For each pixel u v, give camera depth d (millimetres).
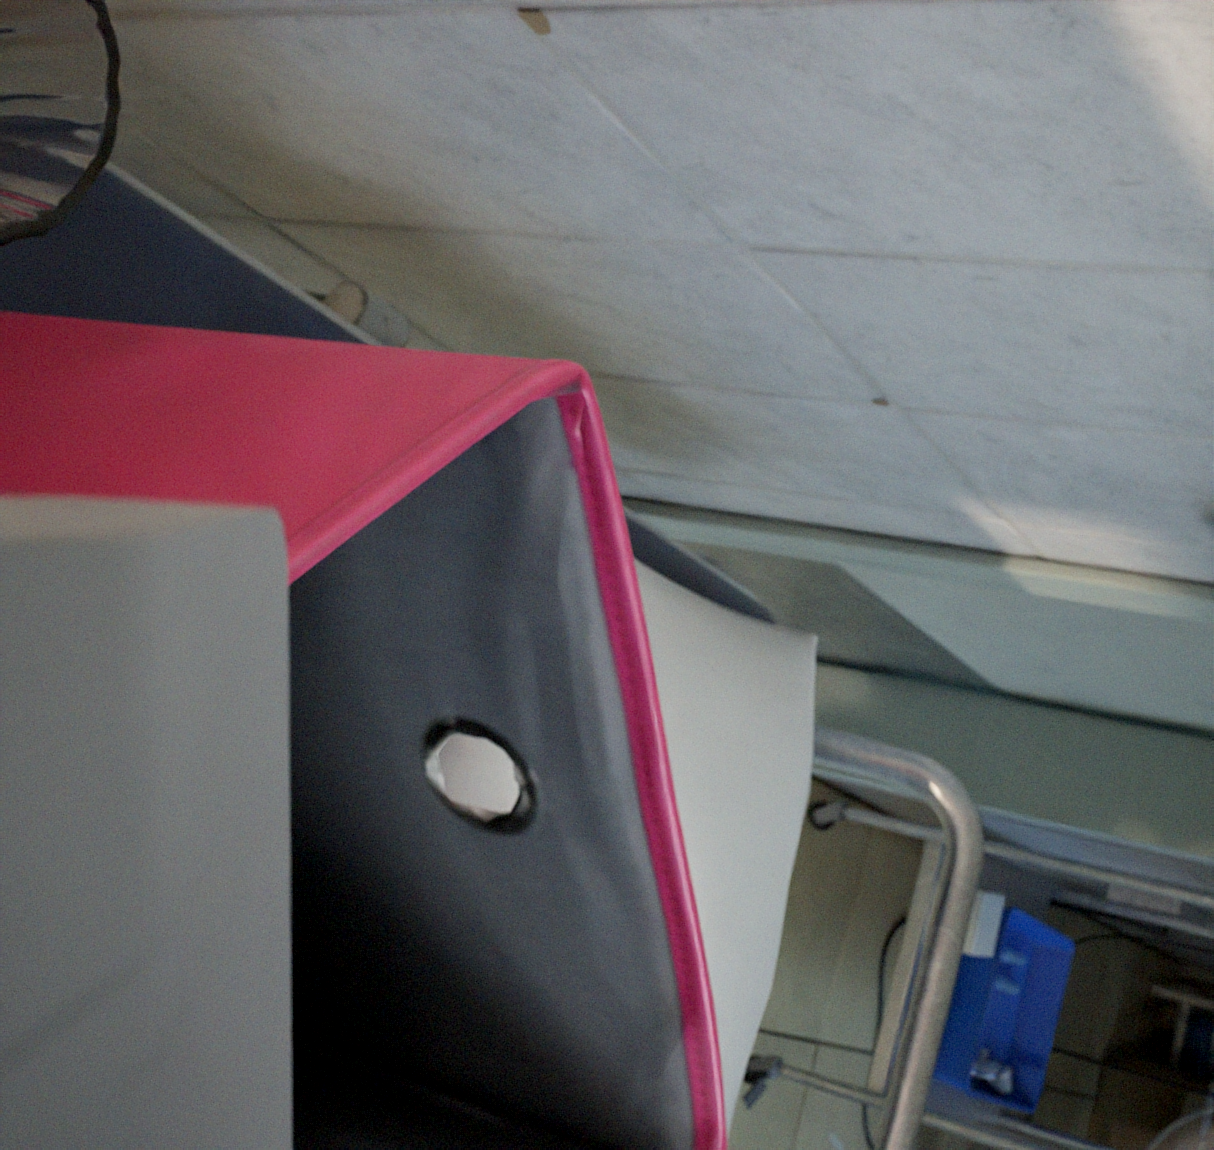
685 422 1169
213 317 710
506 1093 581
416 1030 593
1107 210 705
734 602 1094
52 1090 71
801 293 884
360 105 811
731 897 915
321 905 595
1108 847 2923
